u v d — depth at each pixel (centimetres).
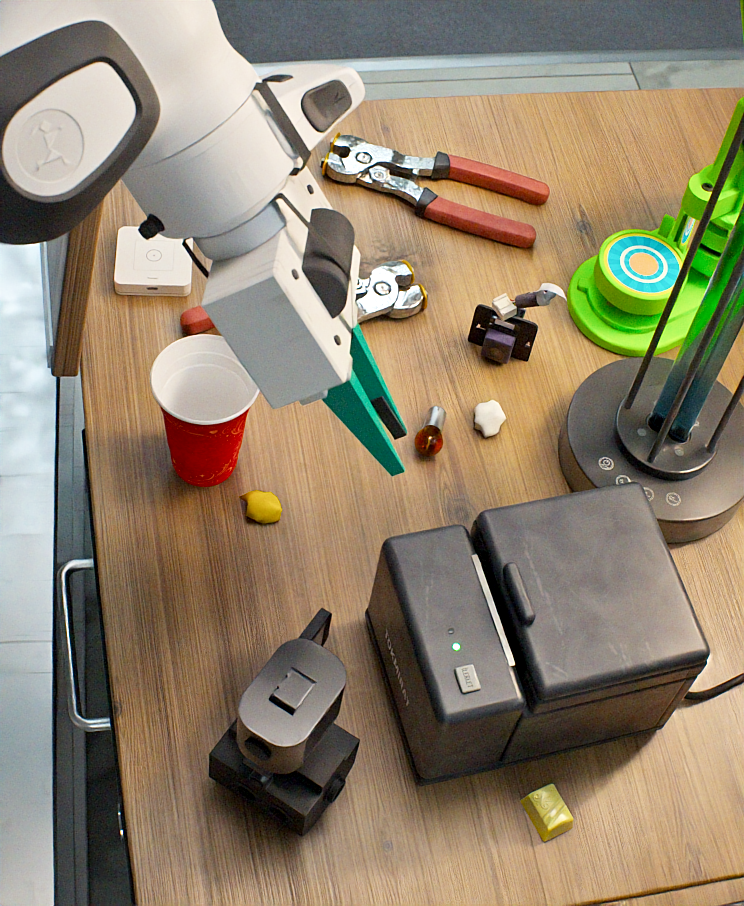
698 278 131.4
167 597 110.0
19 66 65.6
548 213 136.4
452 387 123.9
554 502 102.8
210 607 110.0
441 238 133.2
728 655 112.4
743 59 266.0
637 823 103.9
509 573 98.1
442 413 120.5
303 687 90.7
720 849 103.3
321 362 77.8
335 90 77.8
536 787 104.7
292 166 76.4
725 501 116.2
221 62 73.1
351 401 83.7
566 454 118.7
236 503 115.3
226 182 74.1
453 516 116.8
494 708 95.0
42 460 128.1
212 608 110.0
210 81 72.5
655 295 124.3
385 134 139.9
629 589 99.5
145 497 114.7
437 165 135.7
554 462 120.8
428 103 143.0
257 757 91.2
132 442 117.4
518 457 120.7
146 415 119.0
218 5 257.7
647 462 116.1
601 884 101.0
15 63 65.6
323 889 98.7
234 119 73.3
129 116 68.6
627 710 101.7
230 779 98.7
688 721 108.9
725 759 107.4
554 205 137.1
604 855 102.2
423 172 136.2
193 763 102.9
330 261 78.9
